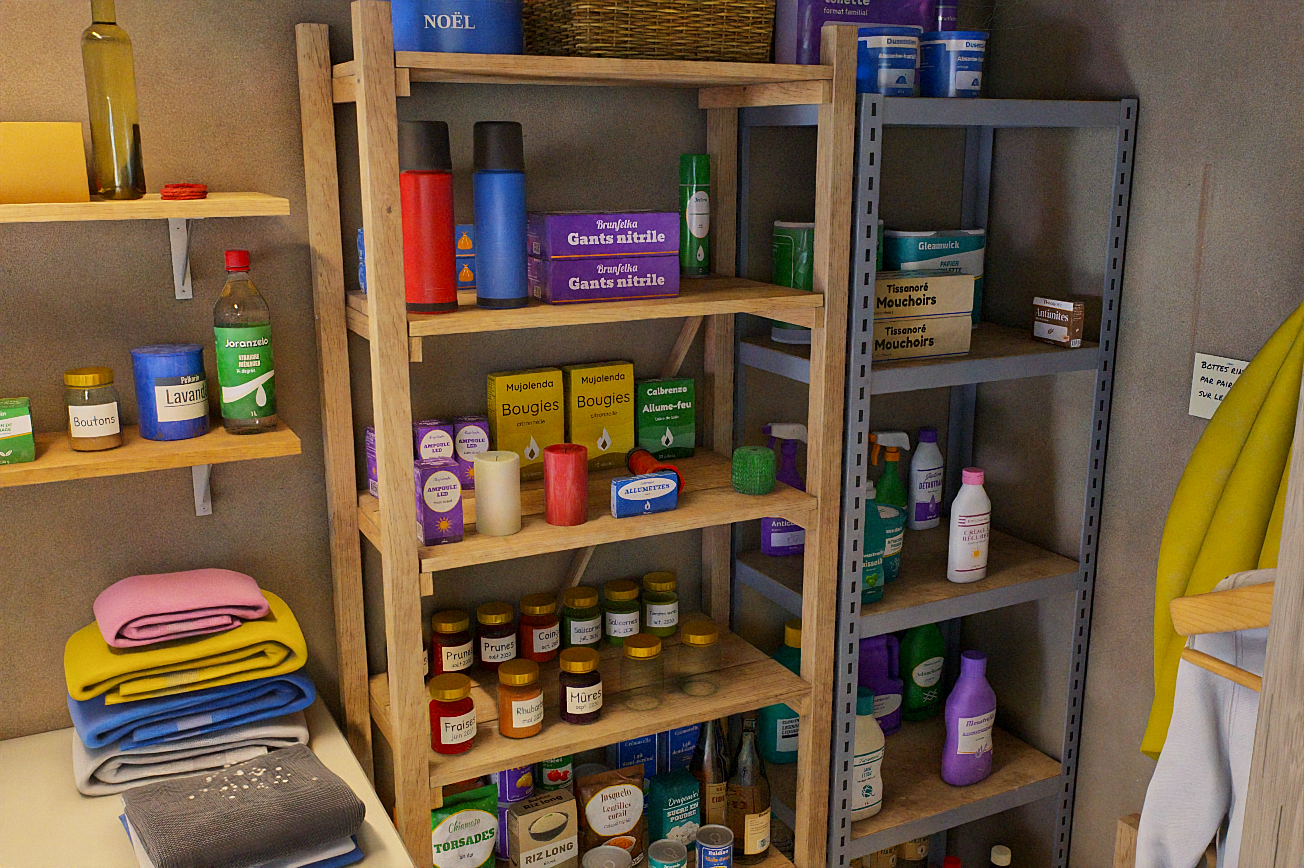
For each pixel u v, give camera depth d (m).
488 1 1.631
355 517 2.027
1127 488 2.286
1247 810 0.715
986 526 2.272
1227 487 1.845
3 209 1.512
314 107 1.858
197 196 1.635
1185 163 2.095
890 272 2.155
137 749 1.733
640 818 2.196
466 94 2.009
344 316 1.947
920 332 2.095
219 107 1.840
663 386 2.216
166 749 1.749
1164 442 2.199
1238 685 0.919
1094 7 2.232
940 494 2.603
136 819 1.530
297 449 1.786
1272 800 0.699
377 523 1.922
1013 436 2.541
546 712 2.002
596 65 1.681
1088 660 2.422
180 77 1.807
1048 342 2.274
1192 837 0.967
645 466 2.043
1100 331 2.287
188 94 1.817
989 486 2.623
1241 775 0.923
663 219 1.847
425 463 1.778
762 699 2.060
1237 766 0.926
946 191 2.510
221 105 1.841
